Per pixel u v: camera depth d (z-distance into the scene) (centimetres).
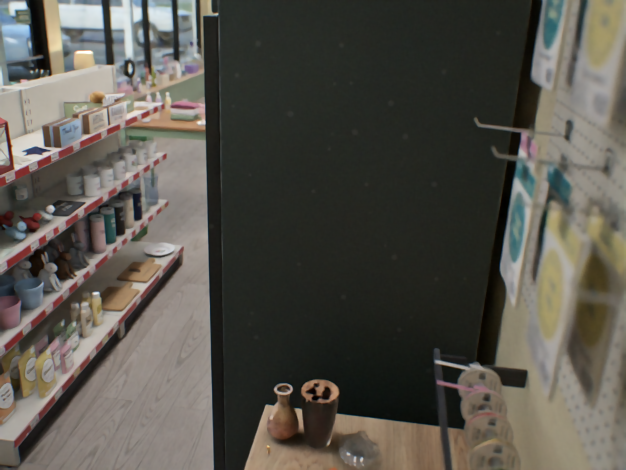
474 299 150.1
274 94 139.7
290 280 155.8
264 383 168.1
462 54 130.7
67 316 327.8
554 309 65.7
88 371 301.4
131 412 277.3
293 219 149.8
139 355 320.1
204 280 404.6
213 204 152.0
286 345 162.8
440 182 141.2
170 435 264.0
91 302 320.3
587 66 61.4
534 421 115.8
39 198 308.1
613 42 54.6
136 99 793.4
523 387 123.4
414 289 151.6
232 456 178.9
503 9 126.4
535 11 144.2
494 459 99.4
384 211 145.6
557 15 74.7
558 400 102.4
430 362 158.1
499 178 138.8
